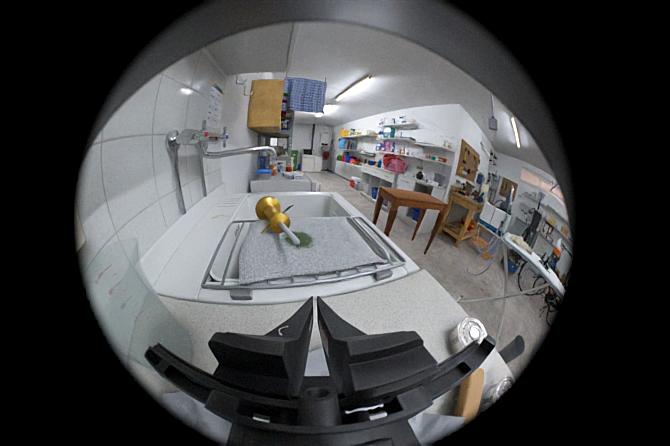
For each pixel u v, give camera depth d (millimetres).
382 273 263
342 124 6092
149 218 163
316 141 7278
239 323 154
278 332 55
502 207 580
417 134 2489
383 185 3309
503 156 1994
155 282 144
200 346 99
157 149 161
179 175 252
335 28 619
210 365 82
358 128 4808
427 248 1752
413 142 2408
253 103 854
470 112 1374
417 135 2495
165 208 221
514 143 1093
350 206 620
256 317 170
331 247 329
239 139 811
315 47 985
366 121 4259
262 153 1548
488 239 2357
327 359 62
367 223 468
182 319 120
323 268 264
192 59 123
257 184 1130
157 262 164
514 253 1097
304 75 1774
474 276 1310
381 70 1336
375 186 3783
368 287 256
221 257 295
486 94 661
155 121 124
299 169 7503
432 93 1470
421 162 2527
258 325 159
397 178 2799
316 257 292
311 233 377
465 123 1547
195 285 185
